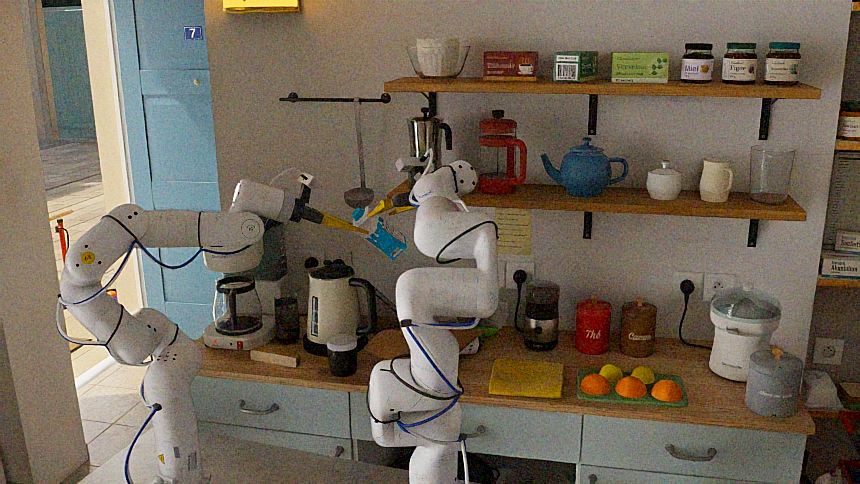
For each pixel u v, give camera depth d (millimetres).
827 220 2143
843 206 2123
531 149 2097
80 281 1556
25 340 2801
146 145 4105
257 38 2181
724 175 1868
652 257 2105
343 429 1948
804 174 1956
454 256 1347
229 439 1904
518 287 2183
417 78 2046
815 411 2110
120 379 3932
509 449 1858
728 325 1839
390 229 1918
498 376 1889
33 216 2811
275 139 2255
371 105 2162
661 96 1983
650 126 2010
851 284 1994
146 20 3909
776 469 1722
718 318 1863
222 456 1827
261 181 2303
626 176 2060
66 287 1600
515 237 2176
